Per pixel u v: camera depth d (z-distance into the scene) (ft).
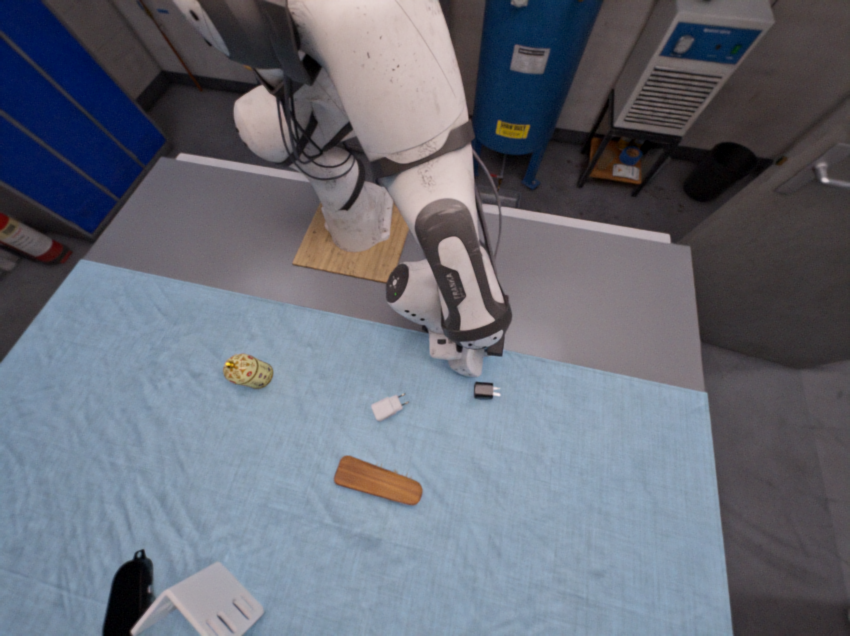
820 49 4.944
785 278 3.634
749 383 5.132
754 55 5.190
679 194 6.678
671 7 4.223
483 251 1.625
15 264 6.261
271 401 2.259
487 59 4.764
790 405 4.989
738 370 5.217
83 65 5.590
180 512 2.000
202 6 0.691
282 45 0.753
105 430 2.201
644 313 2.478
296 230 2.849
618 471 2.048
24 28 4.842
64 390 2.315
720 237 3.426
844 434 4.812
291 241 2.803
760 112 5.891
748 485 4.570
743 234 3.303
